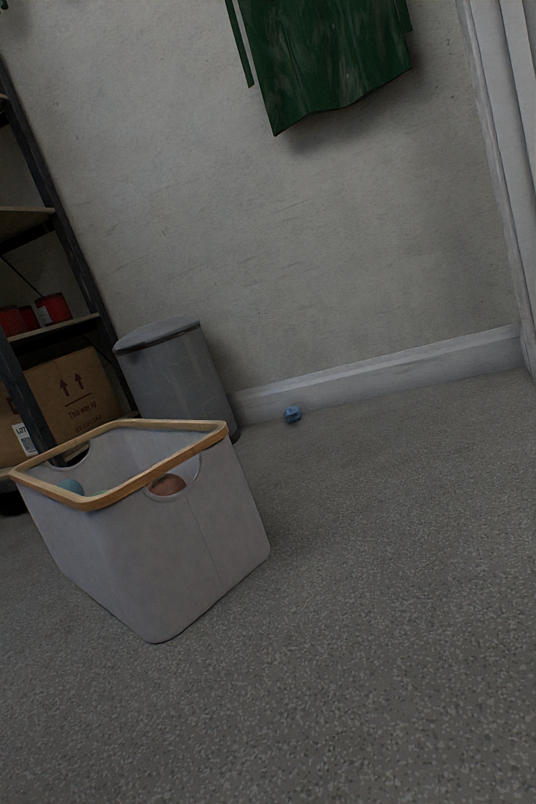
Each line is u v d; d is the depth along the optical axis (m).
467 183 1.093
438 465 0.845
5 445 1.312
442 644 0.490
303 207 1.220
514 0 0.809
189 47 1.175
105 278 1.466
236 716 0.488
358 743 0.421
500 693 0.422
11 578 0.975
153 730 0.505
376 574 0.624
